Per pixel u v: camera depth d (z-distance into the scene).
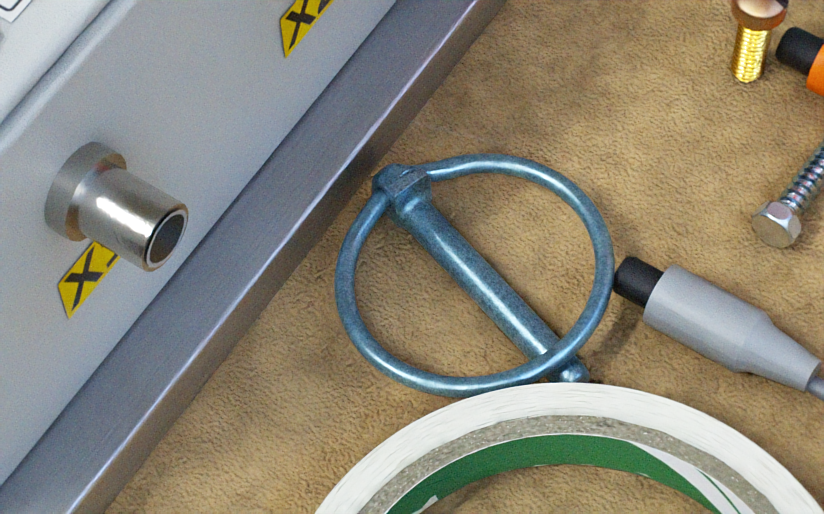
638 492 0.396
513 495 0.396
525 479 0.398
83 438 0.391
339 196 0.421
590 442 0.390
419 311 0.415
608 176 0.428
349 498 0.383
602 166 0.429
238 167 0.407
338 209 0.423
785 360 0.397
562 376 0.401
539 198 0.426
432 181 0.421
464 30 0.435
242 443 0.403
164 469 0.401
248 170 0.411
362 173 0.425
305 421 0.405
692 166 0.428
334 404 0.406
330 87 0.425
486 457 0.390
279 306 0.416
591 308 0.402
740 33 0.428
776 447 0.399
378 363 0.401
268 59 0.396
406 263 0.420
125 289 0.391
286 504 0.397
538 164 0.418
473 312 0.414
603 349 0.410
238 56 0.385
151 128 0.370
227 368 0.410
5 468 0.384
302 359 0.411
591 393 0.391
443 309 0.415
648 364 0.408
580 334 0.400
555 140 0.432
